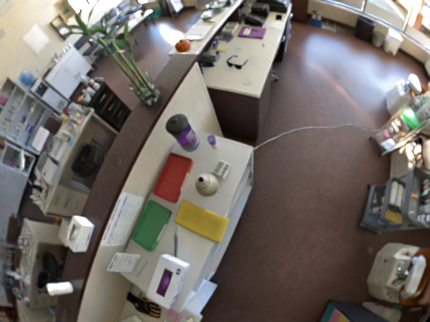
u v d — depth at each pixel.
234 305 1.297
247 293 1.324
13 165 2.160
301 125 1.826
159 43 3.054
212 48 1.471
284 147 1.779
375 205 1.258
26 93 2.153
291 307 1.175
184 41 1.021
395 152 1.378
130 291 0.894
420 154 0.959
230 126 1.776
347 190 1.466
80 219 0.575
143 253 0.775
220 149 0.900
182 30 3.086
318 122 1.795
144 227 0.822
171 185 0.877
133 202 0.777
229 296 1.343
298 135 1.792
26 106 2.354
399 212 0.944
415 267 0.577
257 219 1.578
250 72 1.264
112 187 0.649
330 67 2.047
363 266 1.135
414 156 1.045
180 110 0.917
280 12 1.552
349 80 1.910
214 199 0.813
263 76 1.226
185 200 0.831
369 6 1.654
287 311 1.166
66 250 1.824
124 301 0.866
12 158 2.230
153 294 0.625
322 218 1.438
